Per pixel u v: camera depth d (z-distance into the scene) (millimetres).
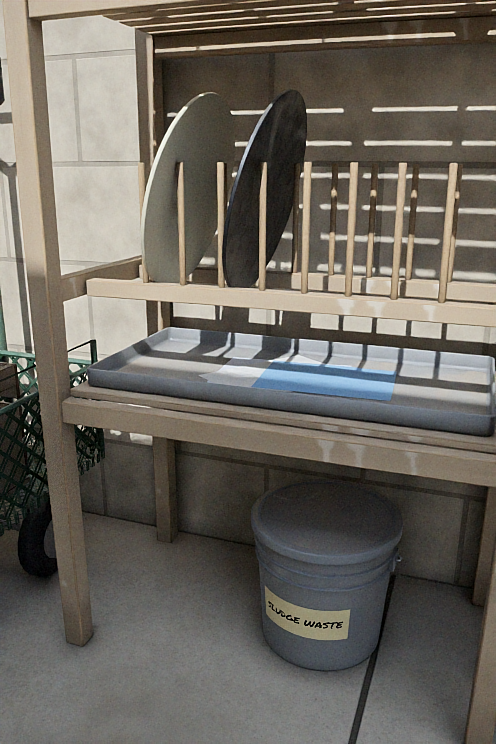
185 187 966
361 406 859
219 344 1221
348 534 1026
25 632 1146
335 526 1049
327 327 1212
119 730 944
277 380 1016
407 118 1060
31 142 857
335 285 1046
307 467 1313
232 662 1080
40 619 1180
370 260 1022
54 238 918
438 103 1038
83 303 1380
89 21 1194
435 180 1074
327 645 1039
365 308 868
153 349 1191
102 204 1296
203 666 1071
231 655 1096
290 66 1098
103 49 1201
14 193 1359
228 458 1370
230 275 926
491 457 789
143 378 963
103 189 1286
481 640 848
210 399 935
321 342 1154
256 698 1005
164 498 1394
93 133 1258
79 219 1324
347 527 1046
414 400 937
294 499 1134
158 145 1176
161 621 1179
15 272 1417
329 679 1043
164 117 1200
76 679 1040
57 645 1115
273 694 1013
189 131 912
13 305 1445
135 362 1115
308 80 1095
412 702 996
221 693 1015
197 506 1435
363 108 1079
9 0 808
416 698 1004
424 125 1054
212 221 1118
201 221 1072
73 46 1219
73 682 1034
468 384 1006
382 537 1017
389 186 1101
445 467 801
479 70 1004
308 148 1128
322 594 1002
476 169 1047
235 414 907
